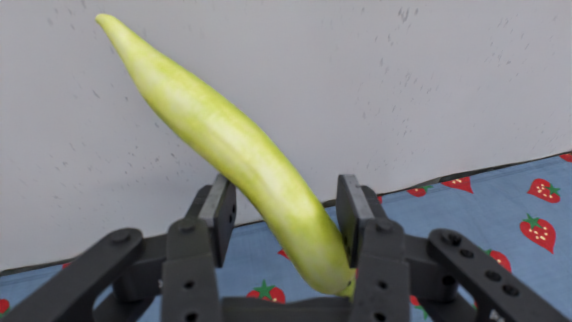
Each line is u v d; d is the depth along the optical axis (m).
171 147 0.264
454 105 0.314
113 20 0.132
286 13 0.201
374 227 0.098
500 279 0.077
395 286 0.069
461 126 0.348
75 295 0.072
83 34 0.180
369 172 0.372
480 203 0.400
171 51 0.198
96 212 0.306
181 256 0.085
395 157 0.355
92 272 0.079
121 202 0.306
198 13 0.184
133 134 0.246
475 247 0.089
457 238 0.090
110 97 0.216
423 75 0.267
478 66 0.281
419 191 0.414
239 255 0.362
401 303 0.065
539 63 0.294
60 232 0.318
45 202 0.278
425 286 0.094
